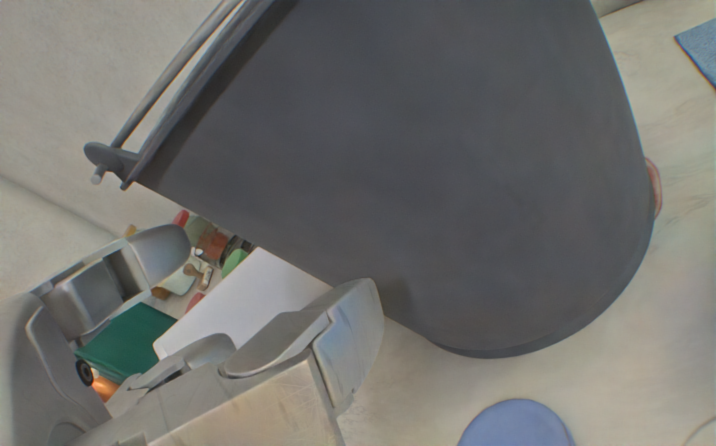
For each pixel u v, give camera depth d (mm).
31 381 83
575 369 246
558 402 248
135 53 542
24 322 93
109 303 144
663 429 188
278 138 142
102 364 670
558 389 251
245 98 127
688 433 175
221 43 303
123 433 79
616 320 232
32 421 73
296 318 100
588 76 137
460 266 199
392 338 395
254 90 125
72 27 496
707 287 187
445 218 172
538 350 273
